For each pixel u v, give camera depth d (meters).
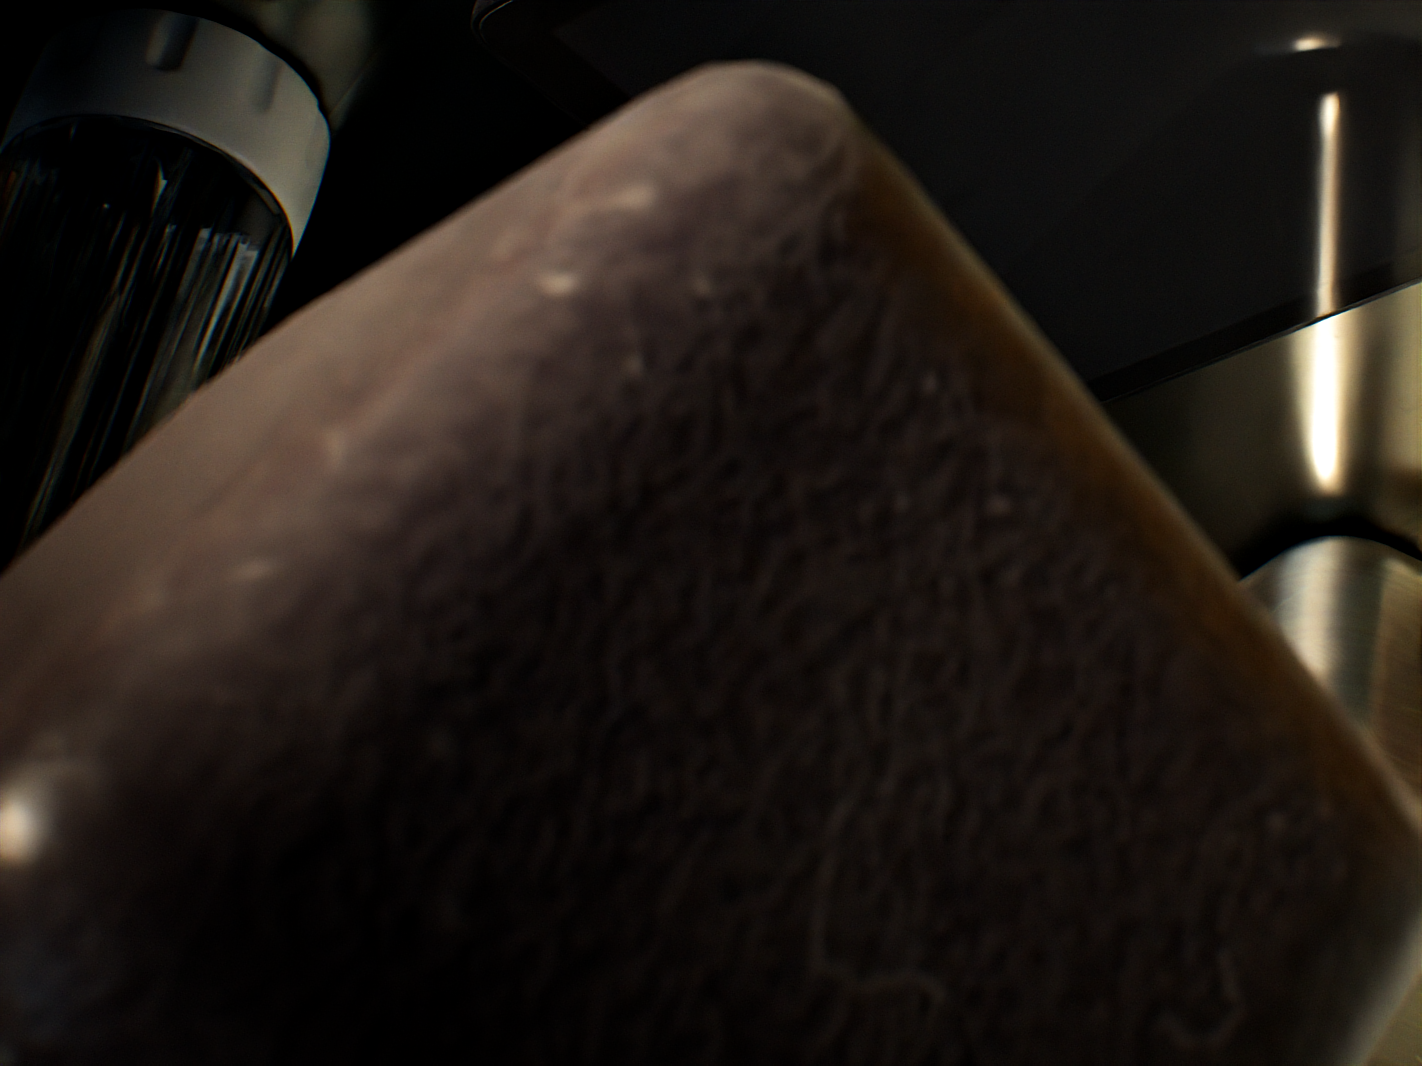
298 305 0.687
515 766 0.051
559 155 0.063
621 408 0.054
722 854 0.053
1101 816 0.058
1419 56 0.560
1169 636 0.061
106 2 0.618
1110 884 0.058
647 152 0.058
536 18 0.580
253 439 0.057
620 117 0.062
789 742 0.054
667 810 0.052
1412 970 0.063
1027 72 0.576
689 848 0.052
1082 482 0.060
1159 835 0.059
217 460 0.058
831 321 0.058
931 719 0.056
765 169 0.058
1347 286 0.612
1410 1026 0.613
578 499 0.053
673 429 0.055
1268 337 0.627
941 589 0.057
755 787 0.054
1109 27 0.564
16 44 0.631
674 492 0.055
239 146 0.604
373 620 0.050
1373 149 0.580
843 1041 0.053
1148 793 0.059
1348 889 0.061
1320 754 0.062
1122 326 0.629
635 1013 0.051
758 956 0.053
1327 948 0.061
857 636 0.056
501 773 0.051
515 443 0.053
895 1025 0.054
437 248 0.063
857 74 0.581
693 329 0.056
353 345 0.059
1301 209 0.596
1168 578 0.061
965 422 0.059
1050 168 0.595
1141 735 0.059
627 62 0.586
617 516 0.054
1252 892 0.060
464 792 0.050
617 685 0.053
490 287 0.056
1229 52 0.565
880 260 0.059
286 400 0.059
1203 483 0.698
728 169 0.058
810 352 0.057
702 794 0.053
